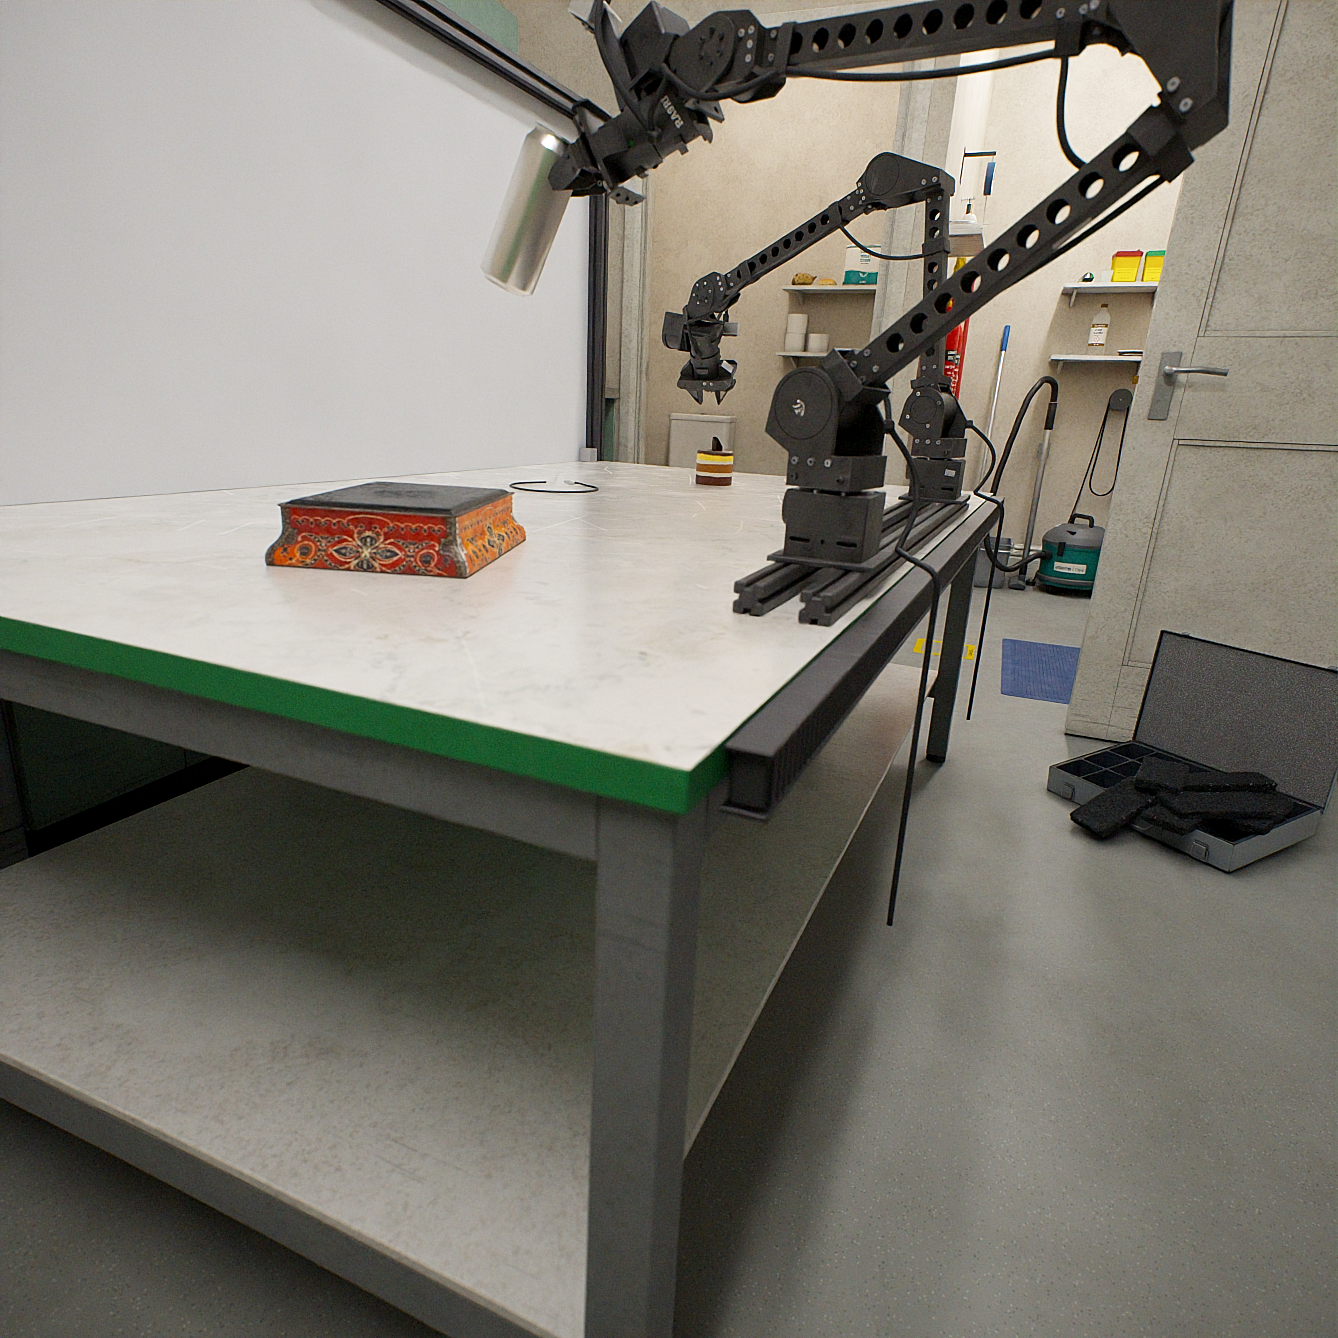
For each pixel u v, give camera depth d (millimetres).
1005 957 1496
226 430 1443
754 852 1315
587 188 961
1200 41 634
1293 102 2023
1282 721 1996
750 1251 964
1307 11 1979
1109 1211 1040
